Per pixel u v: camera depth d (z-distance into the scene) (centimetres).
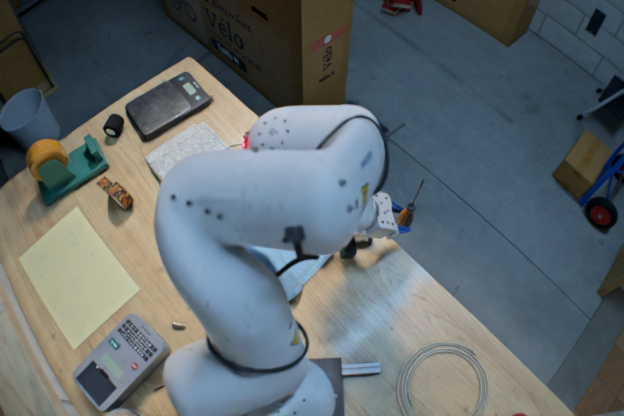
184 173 34.9
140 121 107.4
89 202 98.8
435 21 267.5
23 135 197.8
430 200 200.9
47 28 276.7
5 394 29.8
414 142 217.5
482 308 174.9
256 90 235.4
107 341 77.7
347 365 78.9
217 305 33.8
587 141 199.2
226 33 217.5
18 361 31.5
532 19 260.6
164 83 113.9
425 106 229.5
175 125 109.8
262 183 32.0
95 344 82.0
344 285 88.8
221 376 39.4
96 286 88.3
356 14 269.5
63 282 88.5
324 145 40.3
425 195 202.2
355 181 33.2
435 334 83.4
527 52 255.6
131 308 86.2
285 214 31.2
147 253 92.4
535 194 202.3
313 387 48.1
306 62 180.1
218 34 226.3
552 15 244.6
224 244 36.5
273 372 39.1
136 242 93.6
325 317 85.6
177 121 109.1
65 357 80.2
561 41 252.3
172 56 251.3
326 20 168.3
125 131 109.3
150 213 97.2
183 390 38.7
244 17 190.9
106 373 74.4
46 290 87.4
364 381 79.2
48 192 97.7
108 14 278.4
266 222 32.0
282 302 37.4
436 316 85.3
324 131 40.4
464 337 82.9
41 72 236.8
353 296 87.7
